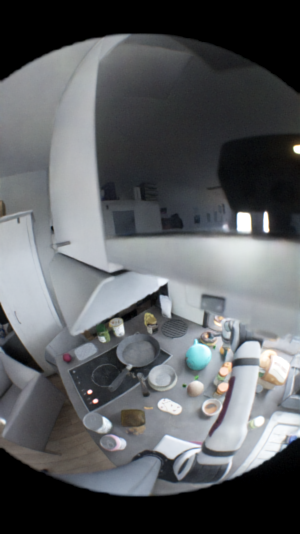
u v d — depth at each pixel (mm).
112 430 245
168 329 832
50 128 577
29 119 355
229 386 145
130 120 64
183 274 72
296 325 54
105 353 672
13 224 799
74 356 643
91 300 139
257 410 183
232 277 51
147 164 69
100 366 580
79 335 1020
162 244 78
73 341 938
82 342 989
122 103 60
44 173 1242
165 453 98
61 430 457
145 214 83
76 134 143
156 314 1014
